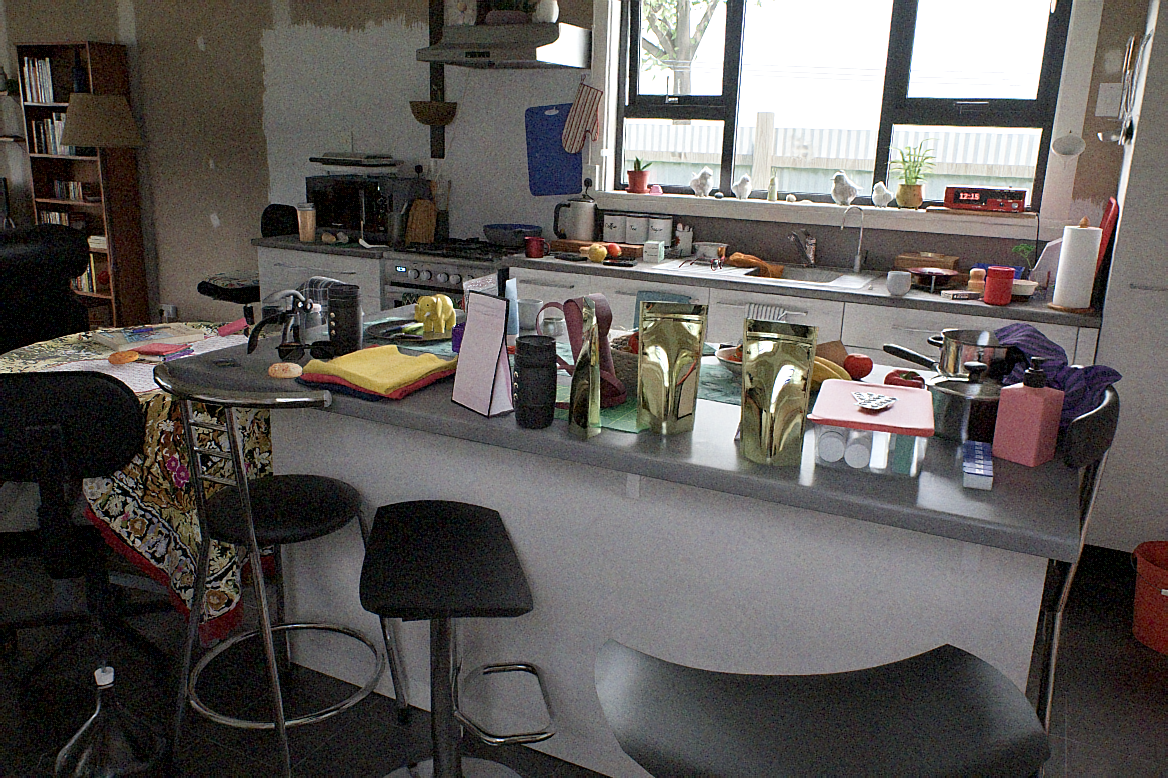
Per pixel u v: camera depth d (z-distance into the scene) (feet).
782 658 6.194
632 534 6.512
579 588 6.818
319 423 7.637
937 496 4.775
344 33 15.595
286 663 8.029
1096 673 8.712
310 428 7.696
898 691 3.822
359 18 15.395
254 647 8.679
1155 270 9.489
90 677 8.129
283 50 16.251
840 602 5.922
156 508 7.696
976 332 6.452
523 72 14.262
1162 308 9.534
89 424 7.130
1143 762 7.462
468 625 7.383
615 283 12.123
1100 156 11.089
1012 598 5.434
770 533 6.037
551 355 5.552
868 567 5.788
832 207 12.461
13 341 14.673
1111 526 10.197
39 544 7.436
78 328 15.698
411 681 7.806
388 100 15.489
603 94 13.690
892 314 10.630
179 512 7.922
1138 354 9.721
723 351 7.254
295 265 14.596
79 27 18.409
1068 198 11.283
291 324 7.245
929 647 5.723
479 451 6.958
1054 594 5.833
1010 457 5.331
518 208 14.820
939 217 11.887
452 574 6.146
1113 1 10.699
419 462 7.245
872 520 4.722
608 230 13.741
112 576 8.781
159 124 17.997
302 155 16.569
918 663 3.975
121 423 7.228
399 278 13.756
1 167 20.459
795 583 6.034
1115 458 10.032
